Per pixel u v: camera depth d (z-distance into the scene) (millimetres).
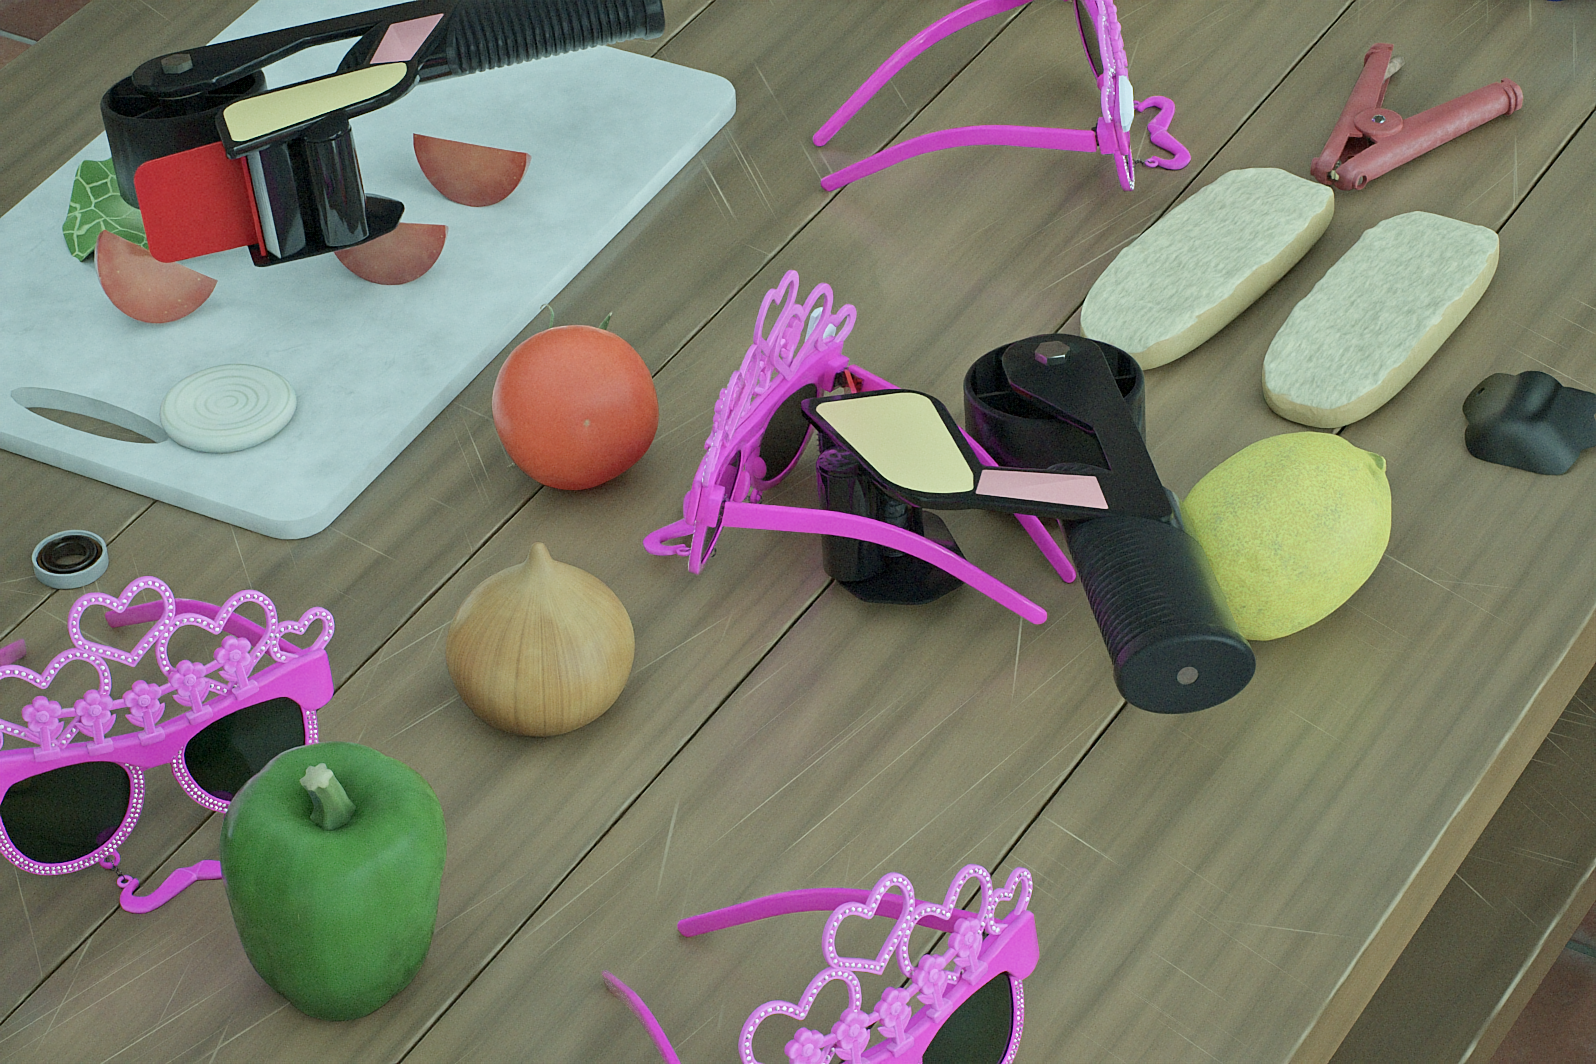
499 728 1619
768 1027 1504
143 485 1762
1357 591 1682
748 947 1537
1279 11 2031
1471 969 1932
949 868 1565
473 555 1729
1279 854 1563
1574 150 1924
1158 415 1780
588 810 1599
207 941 1552
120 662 1681
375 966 1486
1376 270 1822
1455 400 1779
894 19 2041
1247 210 1858
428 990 1526
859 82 1997
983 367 1740
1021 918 1453
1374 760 1602
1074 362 1711
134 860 1588
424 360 1816
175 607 1652
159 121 1839
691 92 1976
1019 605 1657
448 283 1861
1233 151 1936
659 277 1877
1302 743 1611
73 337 1841
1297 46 2005
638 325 1848
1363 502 1622
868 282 1867
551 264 1869
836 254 1885
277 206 1797
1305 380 1766
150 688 1549
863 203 1916
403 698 1656
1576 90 1964
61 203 1926
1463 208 1892
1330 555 1615
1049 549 1694
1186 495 1736
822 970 1525
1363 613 1671
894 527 1638
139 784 1571
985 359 1739
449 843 1588
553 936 1546
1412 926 1568
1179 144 1936
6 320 1854
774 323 1845
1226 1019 1497
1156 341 1792
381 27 1881
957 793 1598
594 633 1605
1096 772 1604
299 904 1462
